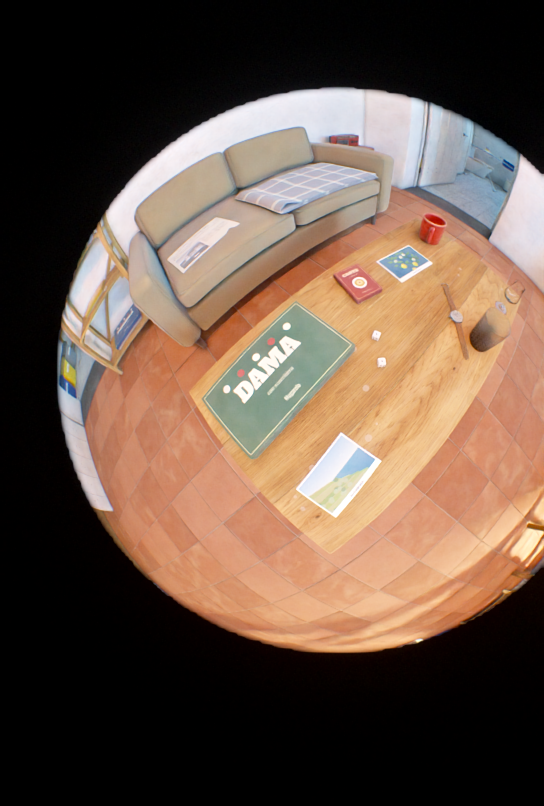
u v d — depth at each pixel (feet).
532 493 2.367
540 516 2.107
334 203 2.737
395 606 1.833
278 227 2.449
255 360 1.448
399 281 1.858
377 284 1.747
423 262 1.946
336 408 1.506
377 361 1.590
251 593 1.916
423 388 1.544
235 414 1.330
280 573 2.164
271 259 2.942
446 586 1.909
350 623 1.663
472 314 1.756
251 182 2.851
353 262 1.931
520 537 2.037
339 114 2.478
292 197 2.456
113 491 2.209
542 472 2.480
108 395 3.027
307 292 1.817
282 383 1.396
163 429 2.869
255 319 3.488
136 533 1.925
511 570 1.655
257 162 2.492
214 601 1.601
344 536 1.212
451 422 1.458
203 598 1.556
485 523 2.326
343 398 1.528
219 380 1.404
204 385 1.561
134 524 2.029
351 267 1.811
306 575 2.171
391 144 3.626
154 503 2.373
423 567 2.156
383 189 3.168
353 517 1.261
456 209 4.887
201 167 1.781
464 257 2.016
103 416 2.843
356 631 1.511
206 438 2.859
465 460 2.728
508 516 2.298
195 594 1.553
